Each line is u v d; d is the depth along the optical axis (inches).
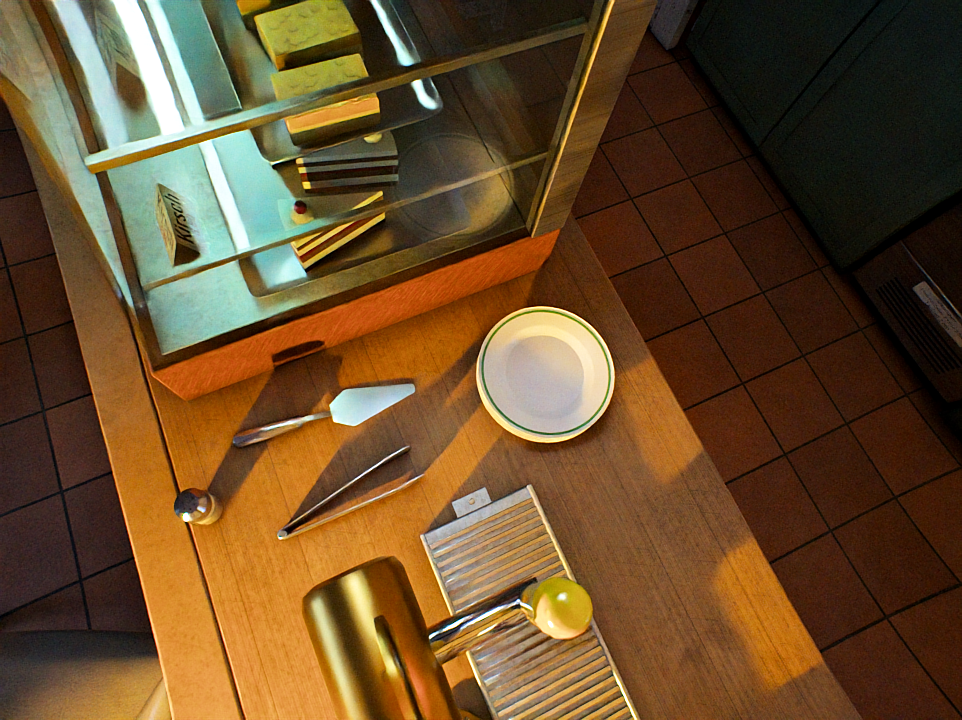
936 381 73.16
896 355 78.88
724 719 30.07
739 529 33.29
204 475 31.93
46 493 64.72
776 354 77.47
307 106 18.49
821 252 83.37
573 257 38.26
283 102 18.28
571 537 32.40
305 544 31.19
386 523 31.86
